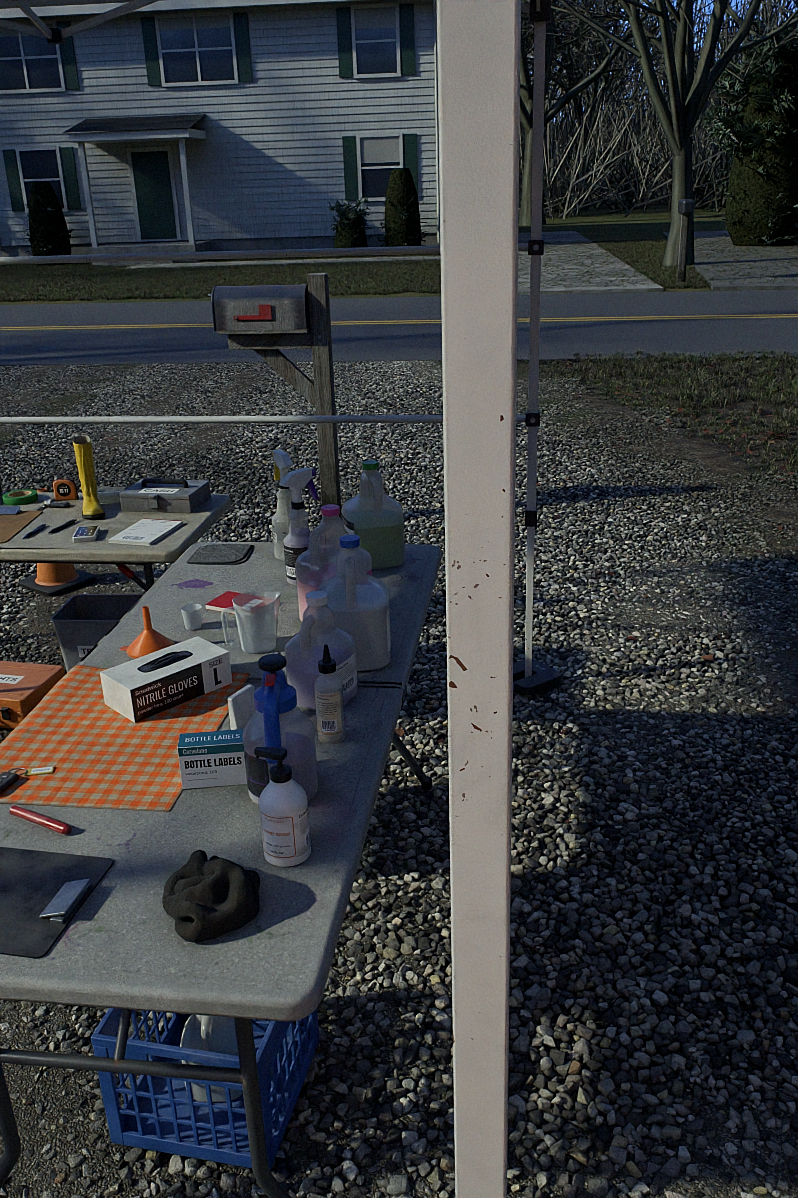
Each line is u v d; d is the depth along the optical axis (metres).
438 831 2.962
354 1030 2.274
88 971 1.415
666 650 4.030
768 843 2.857
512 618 0.501
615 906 2.635
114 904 1.545
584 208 49.571
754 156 22.293
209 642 2.230
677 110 18.152
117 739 2.002
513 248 0.430
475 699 0.514
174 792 1.822
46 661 4.117
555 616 4.382
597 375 9.317
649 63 18.232
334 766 1.888
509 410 0.456
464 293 0.439
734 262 19.585
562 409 8.118
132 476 6.691
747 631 4.156
